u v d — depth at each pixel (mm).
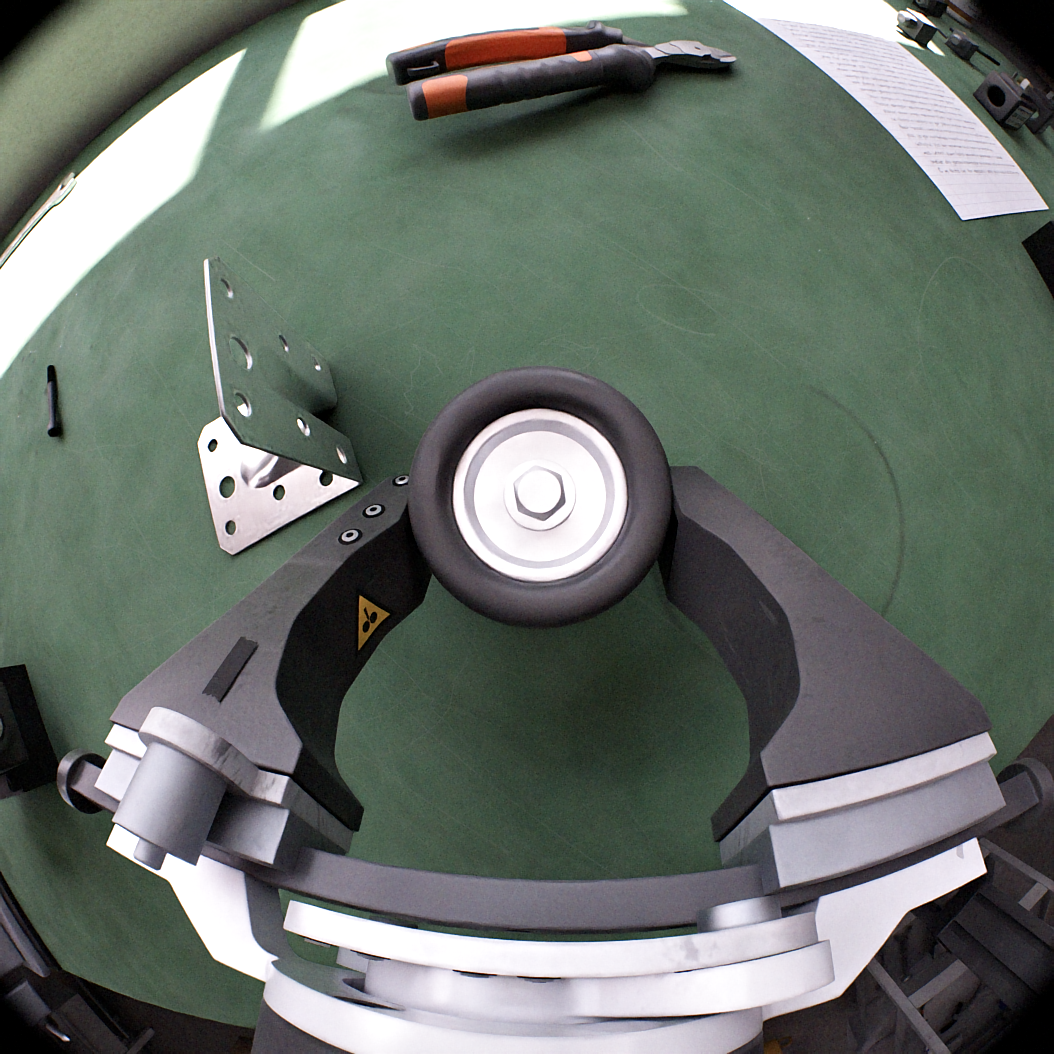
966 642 126
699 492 95
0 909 130
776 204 143
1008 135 135
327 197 156
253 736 53
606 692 136
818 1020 797
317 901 137
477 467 104
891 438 134
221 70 180
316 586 79
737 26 153
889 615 130
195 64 187
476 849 135
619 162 148
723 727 133
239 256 158
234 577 147
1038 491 126
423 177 153
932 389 134
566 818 134
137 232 167
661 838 131
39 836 150
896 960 642
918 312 136
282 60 173
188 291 159
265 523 146
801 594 67
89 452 158
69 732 150
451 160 153
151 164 174
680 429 140
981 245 134
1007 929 105
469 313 147
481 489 105
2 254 186
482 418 99
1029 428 128
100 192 178
